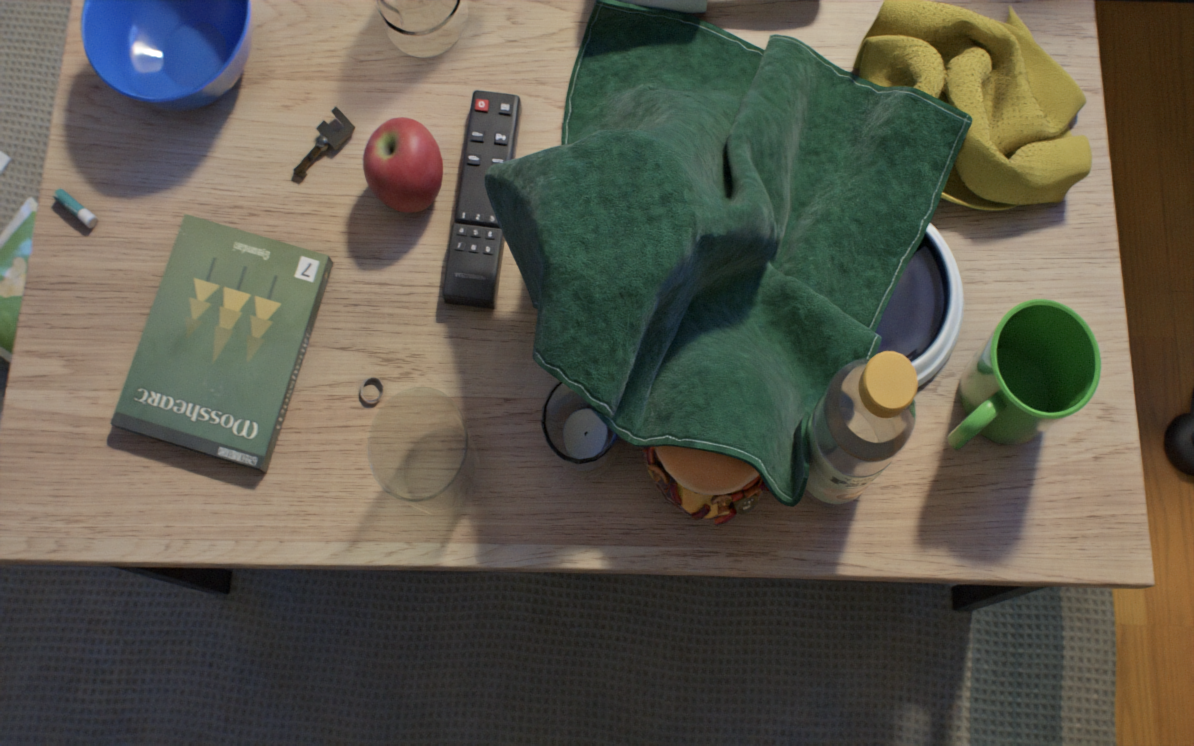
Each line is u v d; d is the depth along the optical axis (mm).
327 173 936
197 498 864
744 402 777
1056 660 1218
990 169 875
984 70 913
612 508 854
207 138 946
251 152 942
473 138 917
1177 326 1324
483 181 909
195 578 1166
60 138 949
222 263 899
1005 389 773
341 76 960
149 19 958
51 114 1428
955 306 869
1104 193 914
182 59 959
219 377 874
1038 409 860
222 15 963
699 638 1235
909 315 883
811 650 1229
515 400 879
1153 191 1371
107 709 1230
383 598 1255
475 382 884
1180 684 1216
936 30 925
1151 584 831
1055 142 891
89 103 957
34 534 859
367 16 975
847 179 905
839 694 1216
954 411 868
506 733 1213
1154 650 1226
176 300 892
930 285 889
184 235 907
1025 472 854
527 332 894
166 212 929
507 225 826
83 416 883
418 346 893
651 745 1206
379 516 856
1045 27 956
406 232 920
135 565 863
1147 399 1301
